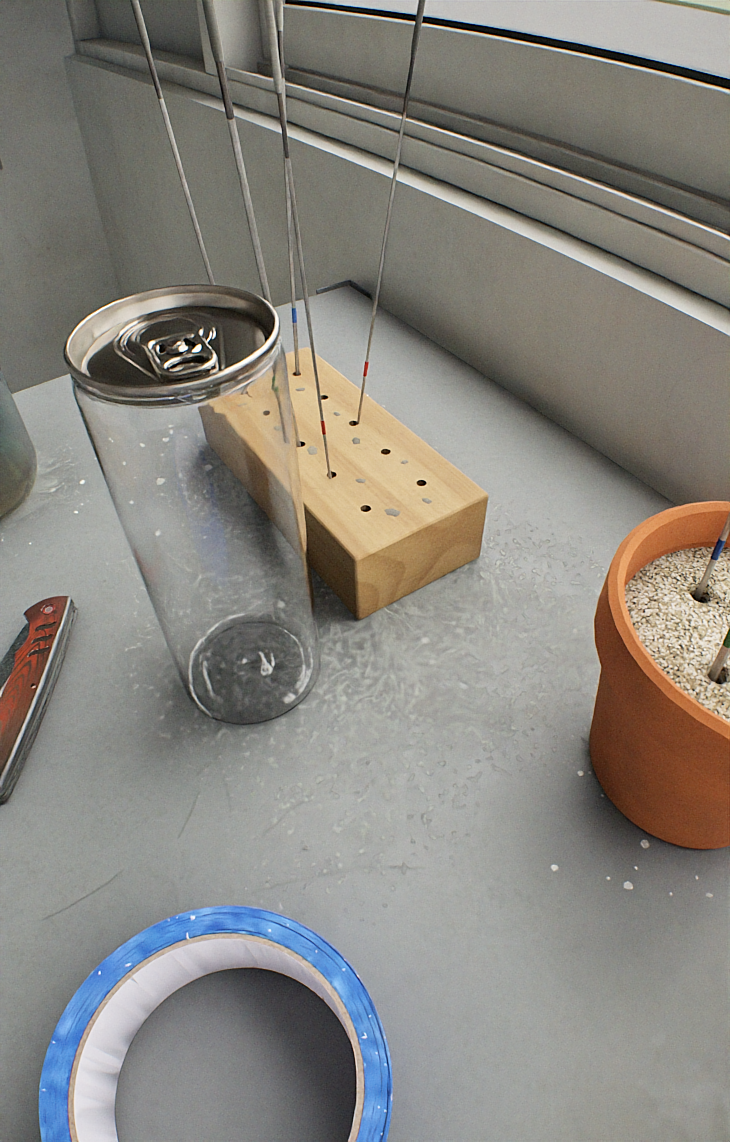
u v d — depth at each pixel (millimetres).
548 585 335
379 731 281
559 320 414
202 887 239
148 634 316
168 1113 191
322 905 235
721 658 197
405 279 527
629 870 242
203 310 204
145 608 327
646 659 190
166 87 754
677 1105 191
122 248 1172
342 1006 183
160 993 208
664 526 230
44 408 446
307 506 313
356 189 527
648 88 364
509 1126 189
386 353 487
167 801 261
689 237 344
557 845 249
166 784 266
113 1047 193
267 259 713
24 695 280
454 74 478
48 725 284
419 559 317
